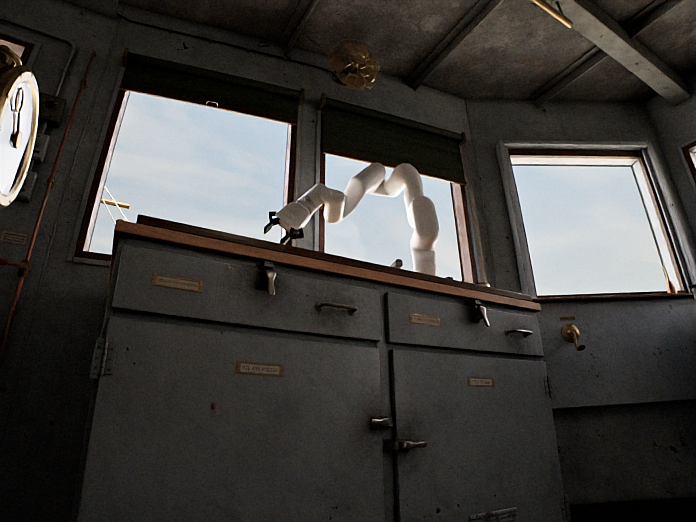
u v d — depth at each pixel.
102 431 0.812
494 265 2.224
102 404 0.829
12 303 1.326
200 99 1.907
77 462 1.272
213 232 1.085
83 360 1.386
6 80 0.824
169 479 0.842
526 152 2.457
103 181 1.678
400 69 2.440
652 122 2.582
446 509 1.137
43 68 1.673
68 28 1.789
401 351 1.247
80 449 1.288
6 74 0.832
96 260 1.511
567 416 1.925
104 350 0.859
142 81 1.830
